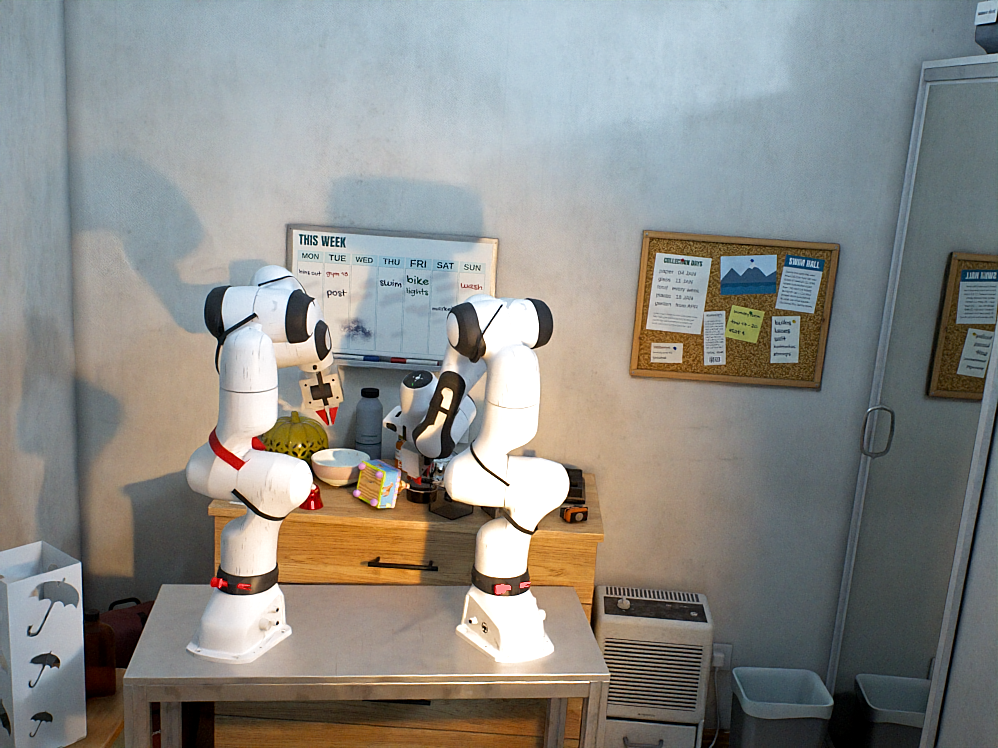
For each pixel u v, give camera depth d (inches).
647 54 110.37
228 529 86.04
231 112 112.25
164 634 87.29
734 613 125.52
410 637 89.64
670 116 111.85
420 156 113.13
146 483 122.40
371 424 115.49
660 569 124.27
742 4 109.08
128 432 120.94
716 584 124.65
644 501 122.26
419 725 109.30
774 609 125.34
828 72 110.60
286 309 83.84
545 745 104.61
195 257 116.01
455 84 111.31
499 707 108.70
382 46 110.47
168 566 124.87
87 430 120.93
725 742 129.12
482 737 109.56
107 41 110.65
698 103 111.50
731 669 127.29
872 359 117.92
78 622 89.73
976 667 90.72
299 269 115.71
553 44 110.23
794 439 120.26
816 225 114.43
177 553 124.46
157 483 122.39
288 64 111.01
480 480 86.92
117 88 111.79
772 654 126.75
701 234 114.24
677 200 113.95
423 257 115.25
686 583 124.66
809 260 114.94
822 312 116.31
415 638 89.54
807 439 120.24
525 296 116.65
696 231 114.73
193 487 85.71
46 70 107.03
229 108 112.15
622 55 110.42
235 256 115.94
